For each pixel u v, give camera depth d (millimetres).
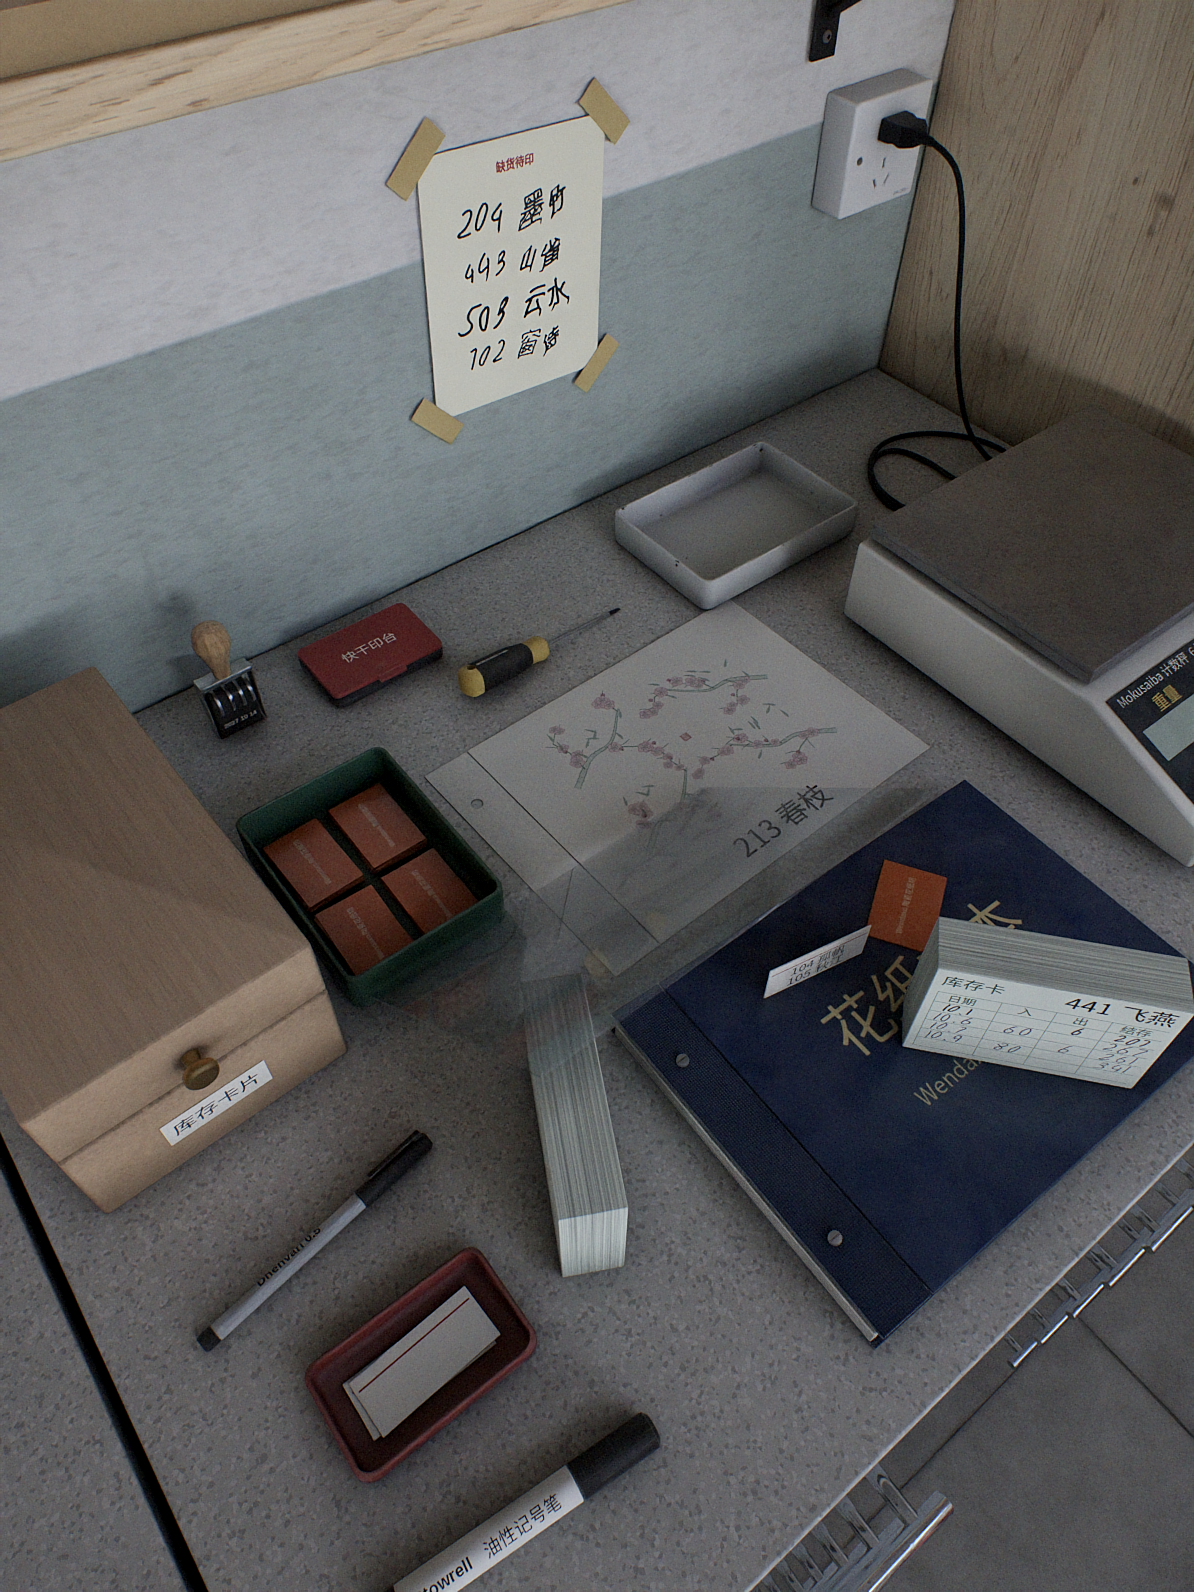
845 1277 556
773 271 961
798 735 814
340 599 888
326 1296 572
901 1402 542
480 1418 537
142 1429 534
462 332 799
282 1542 506
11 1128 628
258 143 639
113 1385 601
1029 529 815
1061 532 812
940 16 898
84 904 583
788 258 962
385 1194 605
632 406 957
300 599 863
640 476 1019
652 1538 507
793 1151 598
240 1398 542
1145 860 745
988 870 716
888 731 816
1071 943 582
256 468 768
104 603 761
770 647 872
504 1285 563
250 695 798
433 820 739
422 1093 641
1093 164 869
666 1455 527
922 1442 1322
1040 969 572
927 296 1049
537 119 736
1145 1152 620
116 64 345
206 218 646
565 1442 531
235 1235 591
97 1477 522
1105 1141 624
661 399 973
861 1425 535
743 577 897
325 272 711
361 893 716
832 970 669
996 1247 588
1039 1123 609
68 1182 609
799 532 957
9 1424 535
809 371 1076
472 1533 497
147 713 829
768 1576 971
